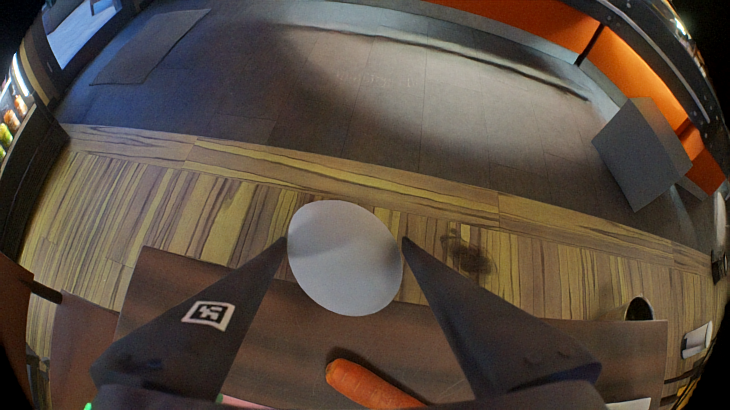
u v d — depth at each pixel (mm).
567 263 1094
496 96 1505
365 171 1214
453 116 1396
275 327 246
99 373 51
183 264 263
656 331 253
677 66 946
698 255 1171
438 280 114
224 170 1174
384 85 1457
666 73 1078
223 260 1011
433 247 1089
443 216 1149
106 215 1042
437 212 1155
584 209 1223
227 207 1102
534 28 1674
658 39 987
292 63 1498
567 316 993
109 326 465
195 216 1076
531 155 1334
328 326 250
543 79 1655
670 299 1030
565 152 1373
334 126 1309
